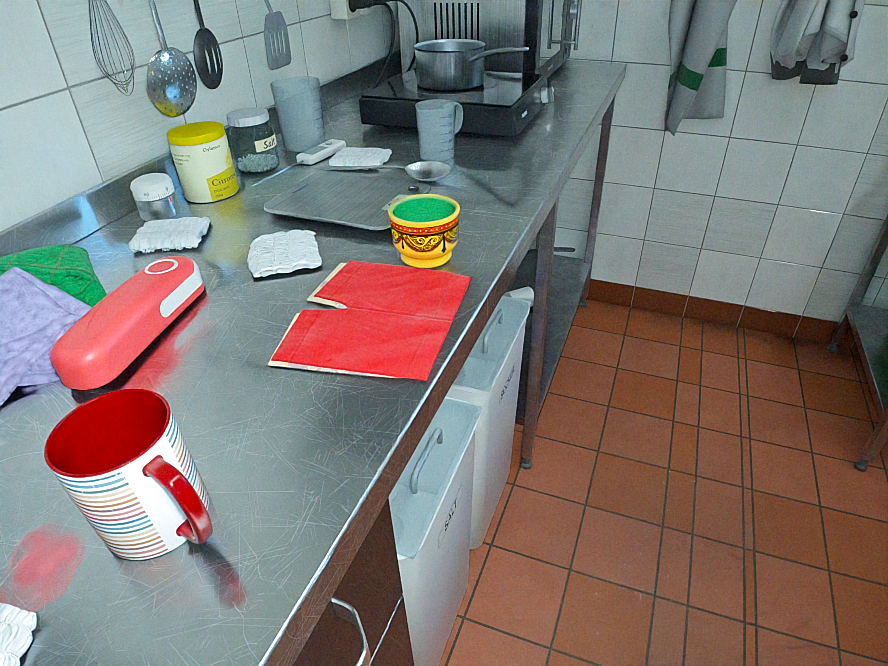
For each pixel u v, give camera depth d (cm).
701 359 194.3
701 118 167.5
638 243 204.4
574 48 157.8
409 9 133.6
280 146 113.1
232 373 55.8
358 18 141.6
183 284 63.9
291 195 87.5
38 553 39.6
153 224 81.5
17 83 69.7
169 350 59.2
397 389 53.3
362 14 135.5
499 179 94.9
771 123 165.9
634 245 205.5
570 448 163.6
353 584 51.0
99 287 65.7
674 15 151.0
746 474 153.5
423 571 79.4
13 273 57.3
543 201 87.3
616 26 166.8
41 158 75.0
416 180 95.6
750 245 189.5
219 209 88.6
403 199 72.0
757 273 194.1
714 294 204.6
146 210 84.4
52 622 35.5
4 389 53.1
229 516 42.2
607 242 208.8
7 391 53.0
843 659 112.7
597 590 128.4
